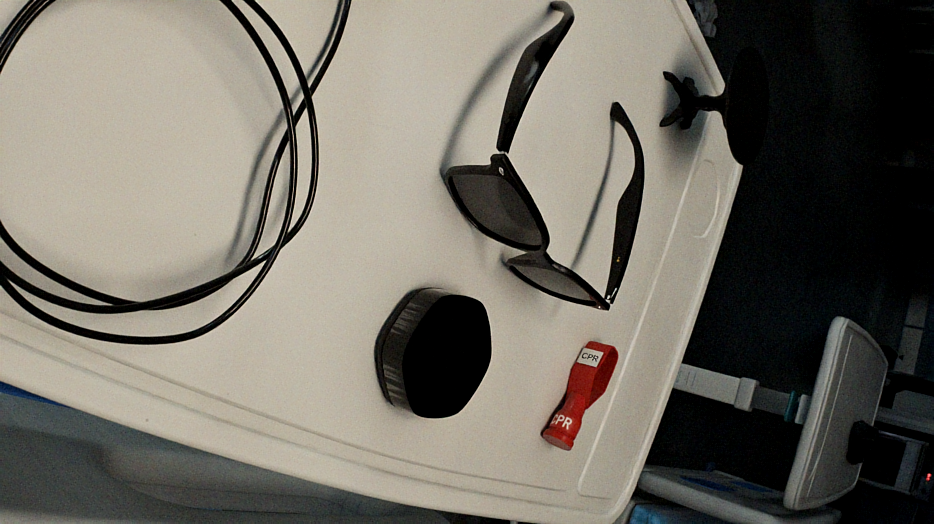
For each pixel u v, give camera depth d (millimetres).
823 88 4054
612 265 447
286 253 313
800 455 1315
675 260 602
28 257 209
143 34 246
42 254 232
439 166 374
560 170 455
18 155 220
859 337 1499
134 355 266
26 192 224
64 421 460
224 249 289
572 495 544
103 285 252
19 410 437
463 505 435
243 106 284
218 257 288
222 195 285
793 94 3603
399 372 350
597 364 494
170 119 262
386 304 363
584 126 467
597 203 494
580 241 485
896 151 6466
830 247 4695
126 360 263
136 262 261
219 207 284
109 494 356
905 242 7823
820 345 4944
